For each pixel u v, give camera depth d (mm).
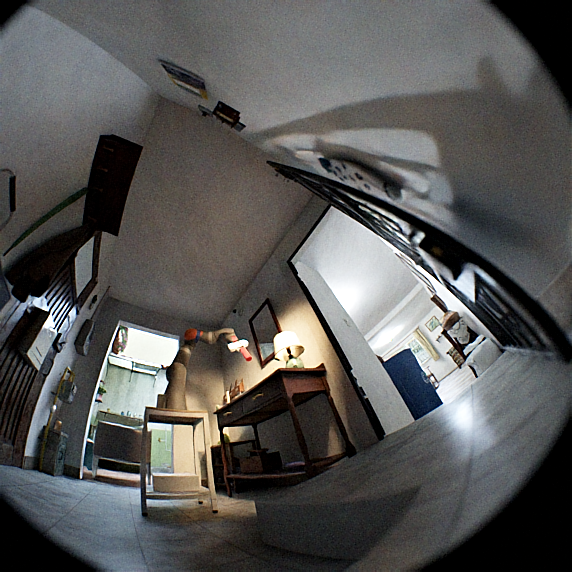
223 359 2684
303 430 1102
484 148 117
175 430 1545
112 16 141
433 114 150
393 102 190
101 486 586
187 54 339
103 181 1057
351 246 2547
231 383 2209
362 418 823
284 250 2327
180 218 2023
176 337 2669
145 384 3715
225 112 767
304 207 2256
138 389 3507
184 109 1394
